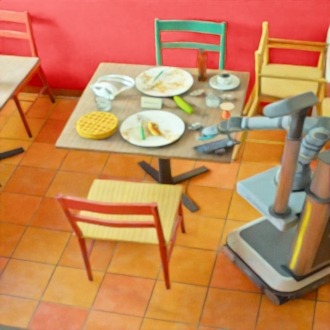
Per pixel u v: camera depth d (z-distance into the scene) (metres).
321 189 2.026
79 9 3.327
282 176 2.047
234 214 3.174
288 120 2.048
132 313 2.748
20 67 3.078
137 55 3.556
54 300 2.818
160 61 3.396
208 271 2.908
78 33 3.491
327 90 3.627
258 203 2.327
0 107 2.833
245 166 3.441
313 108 3.646
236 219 3.148
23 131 3.765
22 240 3.104
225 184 3.341
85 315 2.749
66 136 2.647
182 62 3.534
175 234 2.846
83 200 2.228
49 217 3.216
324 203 2.056
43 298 2.829
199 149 2.492
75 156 3.568
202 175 3.402
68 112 3.887
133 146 2.577
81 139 2.627
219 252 2.991
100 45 3.542
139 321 2.714
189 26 3.201
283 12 3.072
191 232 3.096
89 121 2.660
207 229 3.106
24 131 3.765
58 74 3.836
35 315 2.758
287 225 2.250
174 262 2.958
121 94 2.858
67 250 3.043
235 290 2.819
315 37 3.171
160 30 3.239
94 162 3.522
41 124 3.808
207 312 2.734
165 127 2.649
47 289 2.867
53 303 2.808
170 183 3.277
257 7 3.078
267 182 2.388
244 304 2.756
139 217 2.626
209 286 2.844
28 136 3.726
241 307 2.745
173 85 2.881
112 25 3.386
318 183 2.020
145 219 2.616
